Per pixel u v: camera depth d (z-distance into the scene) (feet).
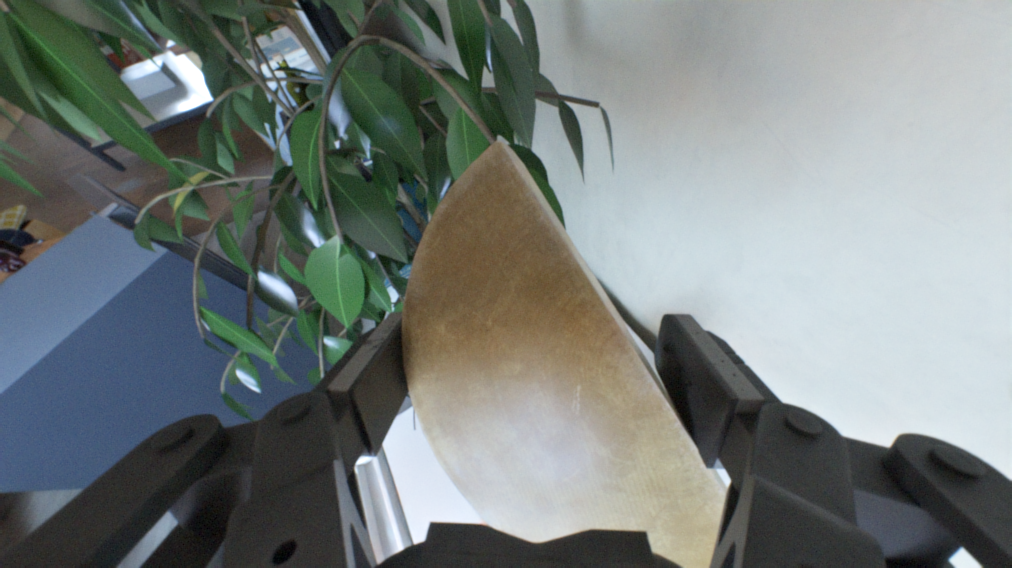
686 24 0.746
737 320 1.111
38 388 2.154
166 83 9.417
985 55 0.434
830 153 0.637
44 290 2.476
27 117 11.958
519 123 0.716
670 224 1.152
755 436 0.179
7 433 2.096
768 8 0.604
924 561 0.169
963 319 0.594
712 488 0.253
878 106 0.546
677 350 0.288
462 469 0.303
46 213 8.274
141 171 8.728
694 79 0.798
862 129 0.578
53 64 0.459
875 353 0.764
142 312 2.504
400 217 3.068
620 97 1.043
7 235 5.768
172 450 0.180
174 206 1.298
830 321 0.820
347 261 0.592
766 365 1.103
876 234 0.641
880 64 0.519
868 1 0.496
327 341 1.171
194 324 2.835
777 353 1.031
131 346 2.506
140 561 3.866
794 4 0.570
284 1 0.817
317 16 1.820
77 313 2.295
